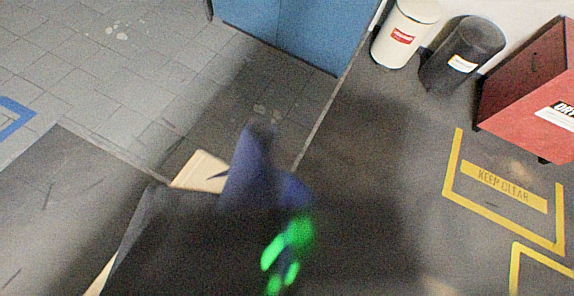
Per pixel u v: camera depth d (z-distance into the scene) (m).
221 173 0.426
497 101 1.569
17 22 1.560
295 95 1.633
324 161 1.463
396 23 1.566
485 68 1.840
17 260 1.058
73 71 1.472
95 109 1.393
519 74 1.497
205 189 0.461
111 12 1.703
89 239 1.128
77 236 1.126
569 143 1.461
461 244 1.371
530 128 1.497
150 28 1.694
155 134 1.382
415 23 1.497
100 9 1.700
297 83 1.678
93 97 1.421
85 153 1.284
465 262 1.332
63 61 1.491
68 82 1.438
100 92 1.443
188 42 1.691
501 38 1.478
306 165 1.435
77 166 1.252
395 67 1.828
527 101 1.377
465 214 1.450
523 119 1.471
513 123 1.521
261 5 1.462
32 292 1.021
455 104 1.807
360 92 1.725
